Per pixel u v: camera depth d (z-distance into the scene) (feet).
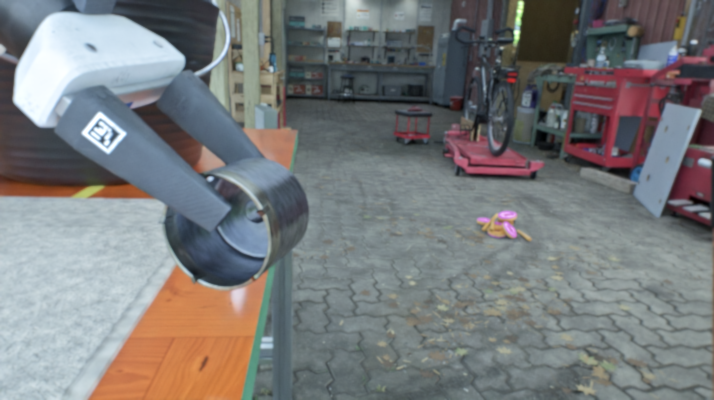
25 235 1.380
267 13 24.068
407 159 16.189
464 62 34.221
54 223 1.483
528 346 5.603
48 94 0.738
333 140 19.348
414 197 11.587
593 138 18.911
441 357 5.287
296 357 5.190
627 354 5.526
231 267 0.969
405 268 7.551
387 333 5.722
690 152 10.348
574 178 14.338
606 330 6.040
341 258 7.829
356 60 39.244
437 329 5.855
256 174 0.884
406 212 10.399
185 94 1.002
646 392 4.918
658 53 15.316
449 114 31.436
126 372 0.831
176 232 0.916
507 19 27.552
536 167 13.666
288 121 24.614
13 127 1.792
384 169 14.491
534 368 5.196
